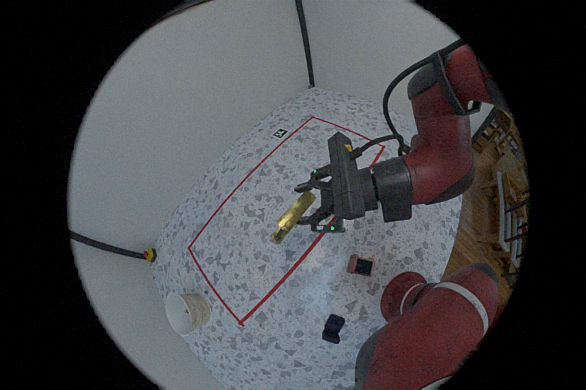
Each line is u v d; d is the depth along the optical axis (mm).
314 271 454
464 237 914
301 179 607
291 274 462
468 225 942
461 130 83
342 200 157
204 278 497
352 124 703
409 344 78
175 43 201
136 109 262
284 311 410
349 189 153
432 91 80
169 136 468
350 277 424
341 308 385
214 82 477
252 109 761
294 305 415
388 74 535
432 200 154
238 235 553
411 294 272
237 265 503
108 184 275
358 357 115
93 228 222
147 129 355
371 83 665
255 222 564
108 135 199
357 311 370
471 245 846
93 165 175
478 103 52
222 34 308
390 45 367
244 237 546
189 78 372
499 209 594
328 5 294
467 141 86
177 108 422
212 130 647
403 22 201
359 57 549
